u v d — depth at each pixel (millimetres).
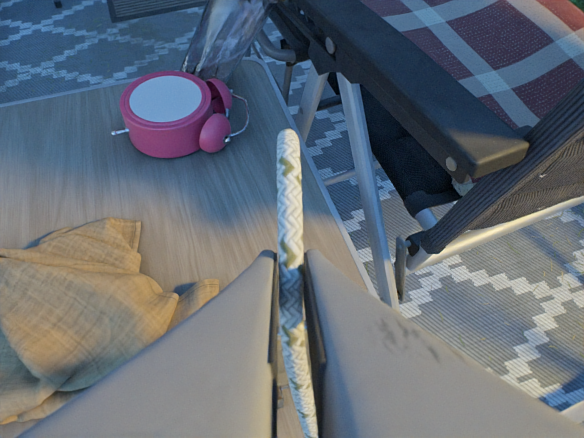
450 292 1017
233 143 597
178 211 533
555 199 508
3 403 382
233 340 91
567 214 1141
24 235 515
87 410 71
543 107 676
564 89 690
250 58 704
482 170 331
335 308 104
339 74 529
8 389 390
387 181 1209
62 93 660
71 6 1741
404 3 774
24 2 1760
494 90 688
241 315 101
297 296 137
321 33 530
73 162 581
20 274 435
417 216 603
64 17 1697
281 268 135
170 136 547
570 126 315
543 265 1055
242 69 689
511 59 722
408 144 639
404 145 640
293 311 138
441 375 79
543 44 733
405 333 93
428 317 984
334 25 453
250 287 116
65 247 471
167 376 79
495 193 408
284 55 864
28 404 381
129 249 486
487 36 746
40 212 534
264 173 566
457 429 66
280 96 651
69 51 1569
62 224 524
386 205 1163
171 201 542
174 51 1563
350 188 1197
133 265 469
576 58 717
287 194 137
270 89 661
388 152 638
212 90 630
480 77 699
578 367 917
